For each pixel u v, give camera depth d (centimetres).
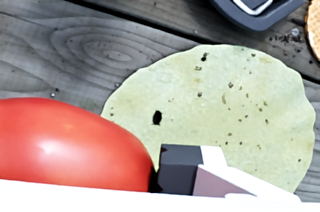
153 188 10.8
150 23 31.1
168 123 31.4
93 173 9.2
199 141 33.4
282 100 36.0
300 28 36.3
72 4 28.0
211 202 6.4
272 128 36.2
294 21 35.7
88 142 9.5
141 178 10.2
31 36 27.2
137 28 30.1
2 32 26.4
